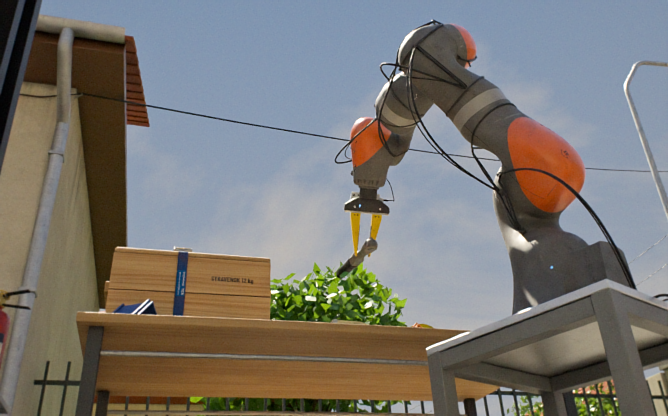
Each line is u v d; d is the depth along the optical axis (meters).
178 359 1.624
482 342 1.243
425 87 1.573
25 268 3.610
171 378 1.760
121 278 1.633
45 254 3.830
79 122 4.638
